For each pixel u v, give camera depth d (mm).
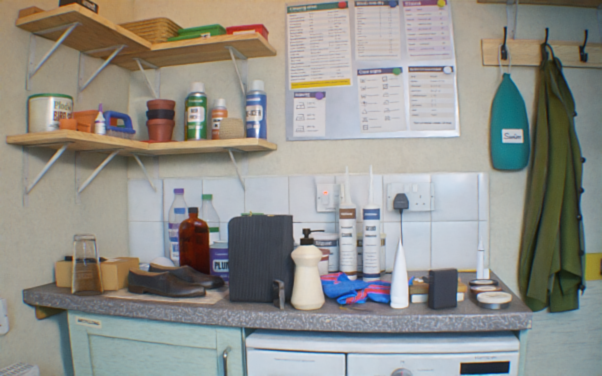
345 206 1449
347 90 1636
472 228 1561
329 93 1647
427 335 1077
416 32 1590
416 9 1590
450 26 1569
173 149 1556
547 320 1516
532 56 1506
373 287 1170
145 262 1777
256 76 1702
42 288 1241
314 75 1656
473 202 1561
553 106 1398
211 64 1734
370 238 1405
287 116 1674
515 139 1465
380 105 1615
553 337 1511
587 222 1491
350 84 1633
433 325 1003
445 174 1578
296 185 1670
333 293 1160
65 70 1407
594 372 1478
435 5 1577
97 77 1585
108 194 1667
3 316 1082
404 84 1600
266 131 1623
